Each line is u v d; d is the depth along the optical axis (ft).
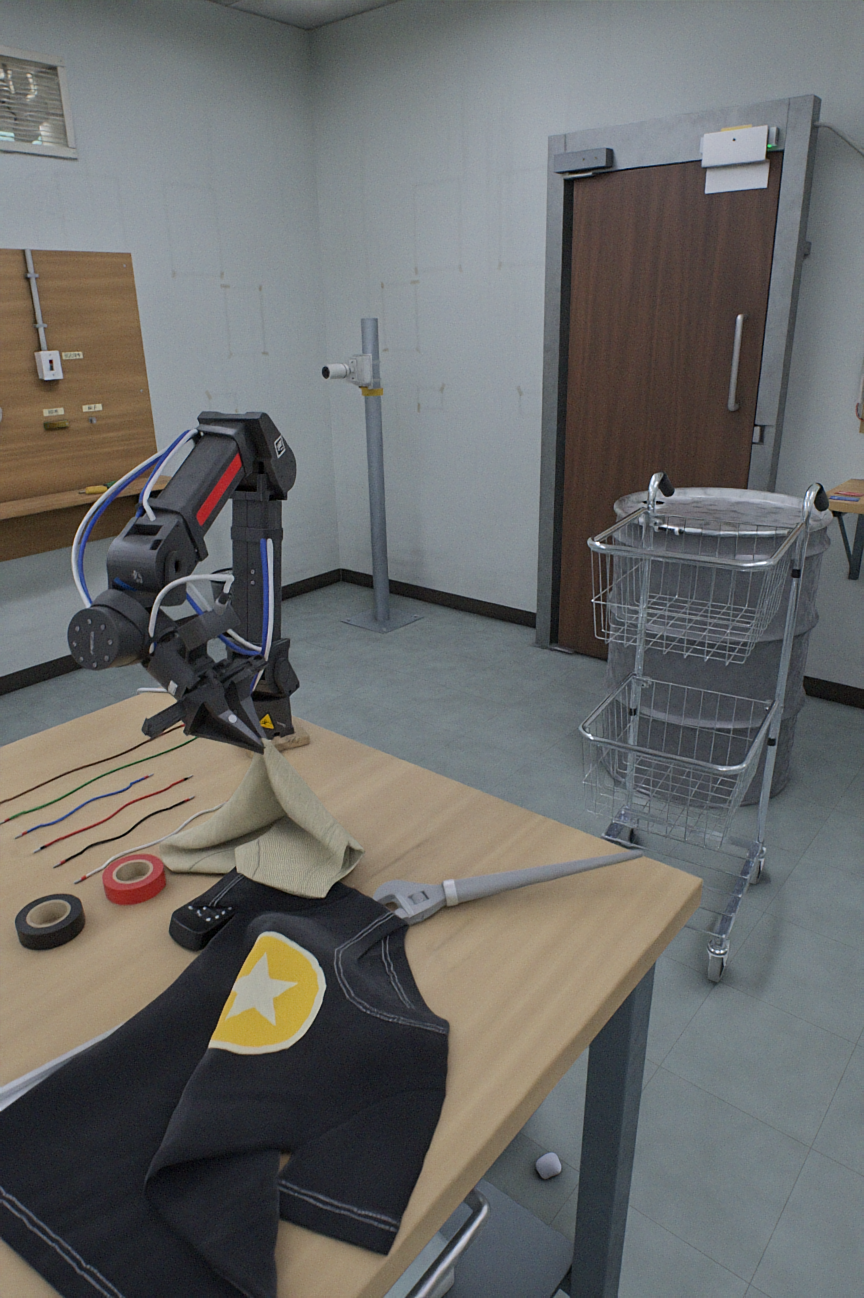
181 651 2.815
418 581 14.619
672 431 10.296
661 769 8.423
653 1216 4.552
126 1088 2.086
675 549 7.595
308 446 14.520
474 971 2.476
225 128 11.927
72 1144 1.944
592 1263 3.491
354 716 10.470
